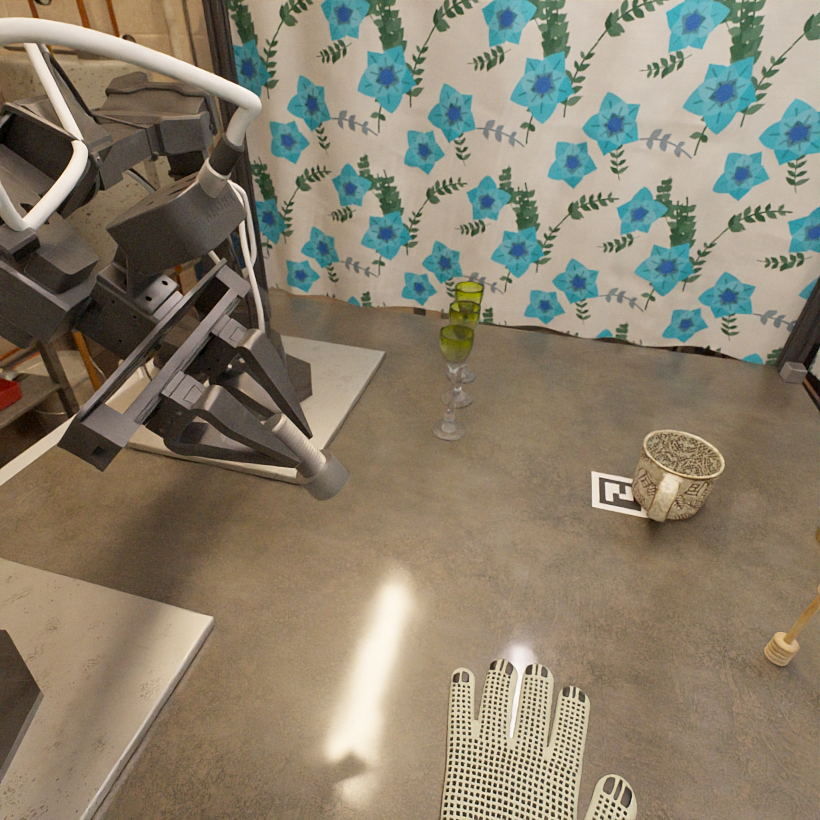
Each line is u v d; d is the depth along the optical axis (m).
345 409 0.813
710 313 0.999
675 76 0.807
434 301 1.133
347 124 0.956
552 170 0.924
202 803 0.408
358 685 0.483
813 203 0.837
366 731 0.452
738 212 0.894
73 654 0.488
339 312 1.124
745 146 0.839
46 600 0.532
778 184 0.851
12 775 0.410
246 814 0.403
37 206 0.248
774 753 0.449
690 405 0.871
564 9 0.795
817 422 0.841
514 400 0.869
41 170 0.308
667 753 0.445
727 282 0.959
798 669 0.509
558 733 0.445
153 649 0.493
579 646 0.520
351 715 0.462
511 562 0.600
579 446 0.775
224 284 0.342
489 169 0.935
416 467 0.727
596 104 0.849
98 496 0.667
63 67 1.567
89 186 0.349
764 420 0.842
